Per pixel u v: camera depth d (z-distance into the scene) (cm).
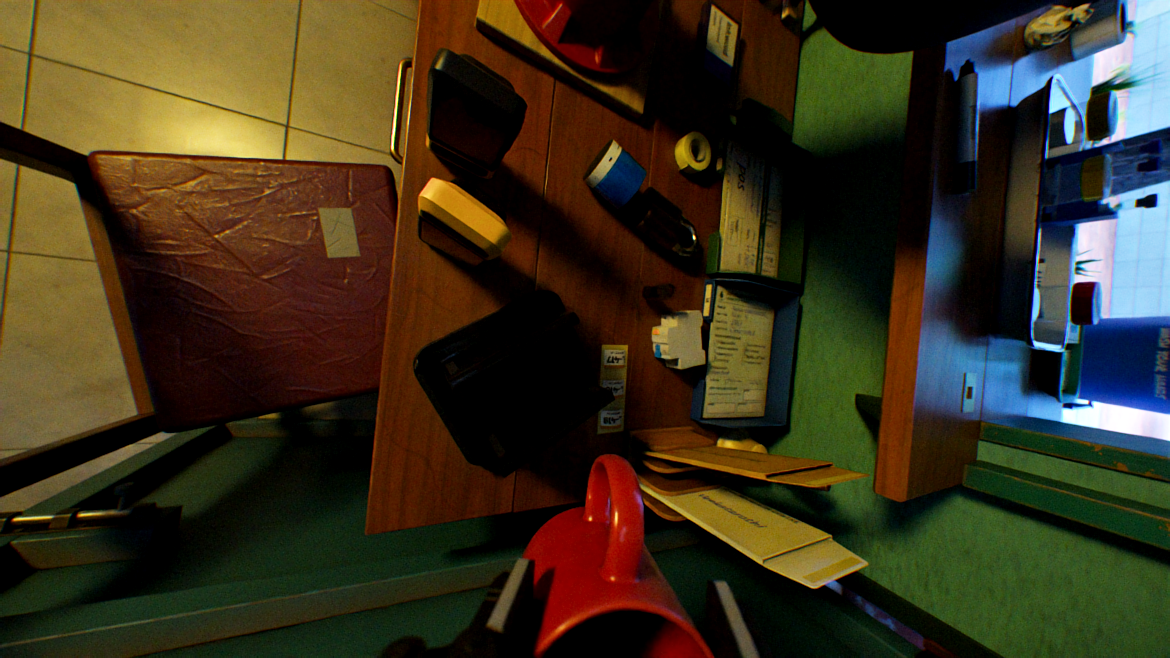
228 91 83.3
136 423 46.8
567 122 43.6
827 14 21.3
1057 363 49.8
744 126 57.5
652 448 45.2
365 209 58.6
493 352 30.6
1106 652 32.5
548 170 42.7
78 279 73.9
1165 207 562.8
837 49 59.7
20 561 39.2
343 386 58.2
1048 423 43.9
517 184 41.0
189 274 49.3
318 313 56.2
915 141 33.9
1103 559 33.0
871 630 44.5
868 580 49.0
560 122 43.2
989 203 39.3
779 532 35.2
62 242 72.7
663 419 52.7
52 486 73.3
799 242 58.7
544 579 15.3
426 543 54.3
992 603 38.9
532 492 43.4
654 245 50.6
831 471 33.6
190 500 56.5
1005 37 39.6
